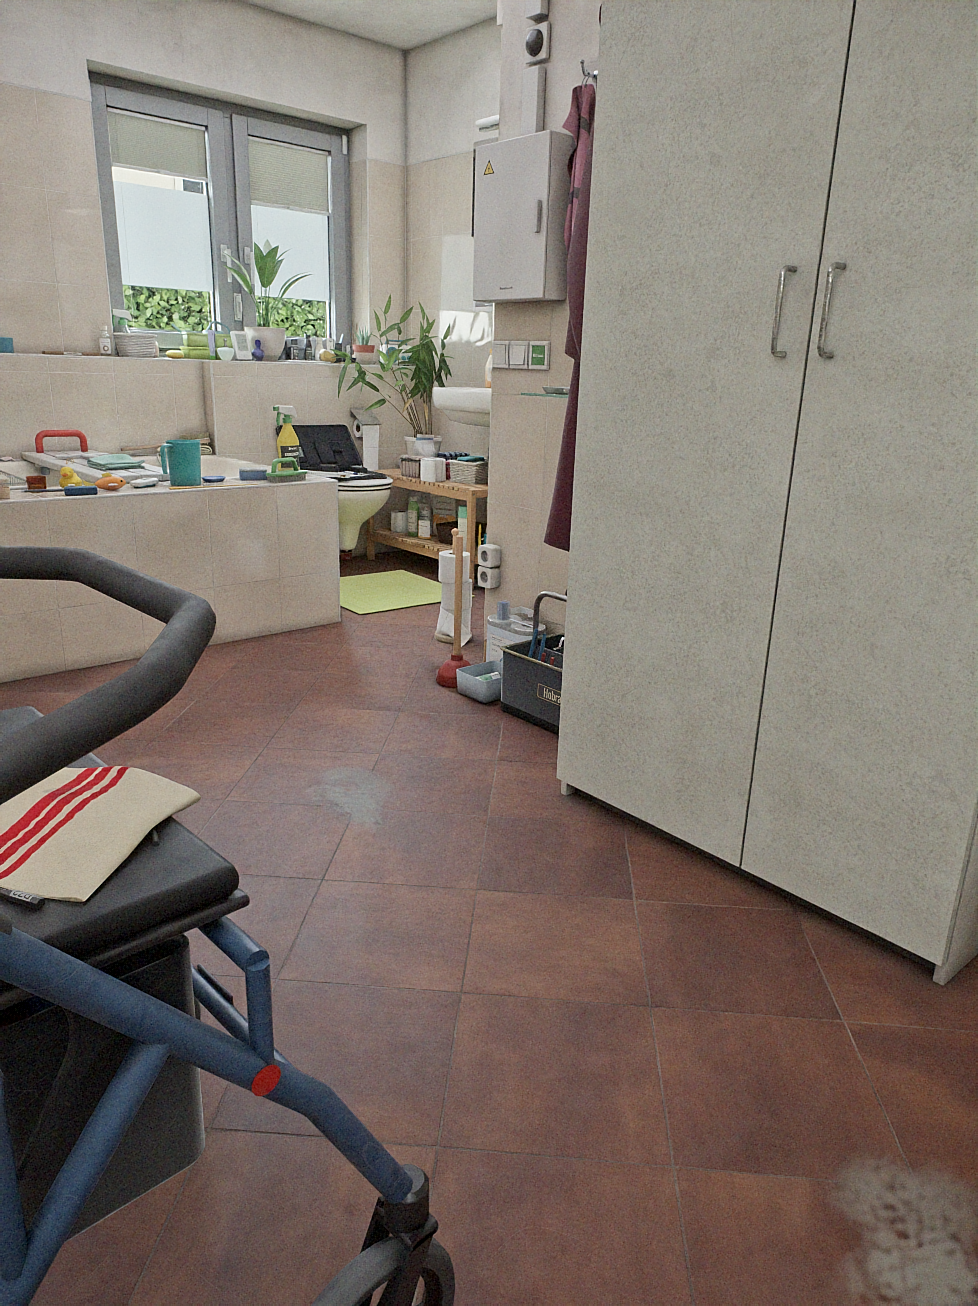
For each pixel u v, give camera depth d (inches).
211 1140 46.39
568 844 76.06
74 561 33.09
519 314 106.94
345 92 168.21
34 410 143.43
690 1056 53.04
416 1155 45.87
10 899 24.12
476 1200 43.53
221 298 168.13
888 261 53.56
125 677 21.72
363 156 174.95
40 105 137.72
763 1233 42.38
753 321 60.76
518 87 100.91
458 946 62.30
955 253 50.79
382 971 59.52
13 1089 23.97
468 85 163.08
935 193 51.03
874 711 59.20
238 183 165.03
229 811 79.79
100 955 23.76
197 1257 40.42
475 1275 39.99
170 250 161.76
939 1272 40.85
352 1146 29.29
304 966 59.77
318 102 165.36
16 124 136.33
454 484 161.13
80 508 109.93
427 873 71.07
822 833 63.76
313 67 163.21
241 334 161.09
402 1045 53.16
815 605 61.02
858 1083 51.48
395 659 121.93
